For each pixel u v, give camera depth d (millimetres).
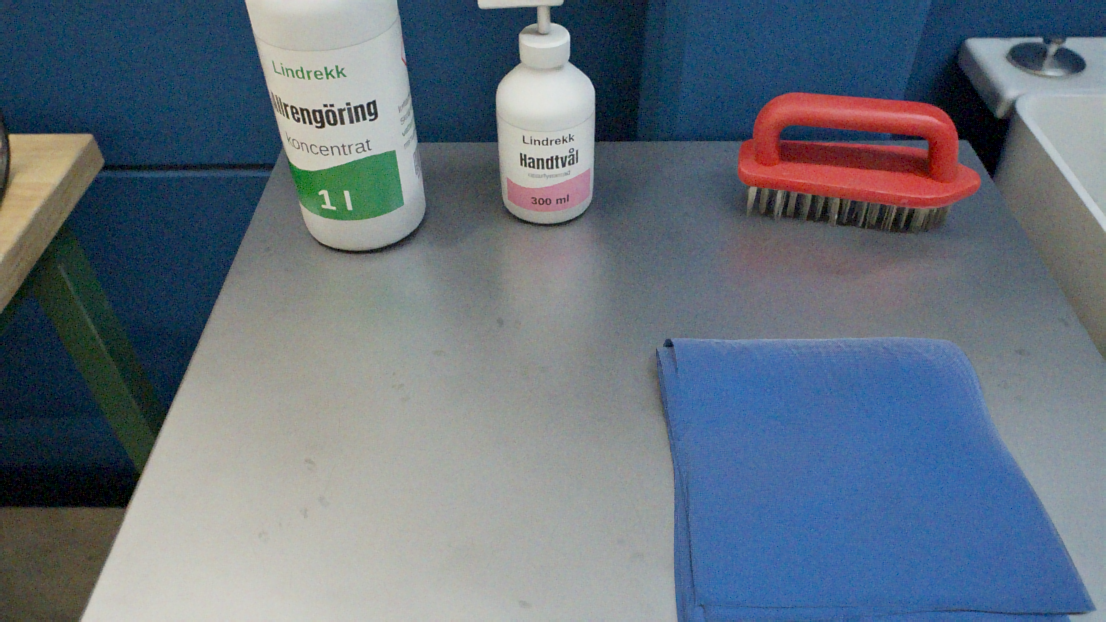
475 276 566
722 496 433
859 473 443
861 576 401
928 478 438
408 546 421
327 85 495
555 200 587
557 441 467
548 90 542
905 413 463
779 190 590
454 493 443
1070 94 765
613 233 597
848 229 597
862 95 682
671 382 477
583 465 455
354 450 464
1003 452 445
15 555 1183
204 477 452
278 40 481
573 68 556
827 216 608
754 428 465
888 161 594
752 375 478
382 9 488
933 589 395
